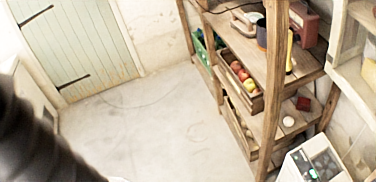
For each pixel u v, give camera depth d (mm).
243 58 902
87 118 2109
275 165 1316
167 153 1688
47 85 2065
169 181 1523
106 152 1795
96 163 1735
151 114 1983
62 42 1844
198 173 1524
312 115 1063
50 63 1929
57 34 1778
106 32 1928
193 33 2026
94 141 1898
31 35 1683
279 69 638
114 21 1885
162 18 2000
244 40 979
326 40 873
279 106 762
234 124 1523
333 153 863
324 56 811
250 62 878
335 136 1039
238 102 1240
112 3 1759
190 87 2104
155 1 1877
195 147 1675
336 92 862
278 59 610
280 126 1075
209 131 1745
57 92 2142
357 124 818
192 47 2182
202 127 1784
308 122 1043
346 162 950
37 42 1749
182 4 1869
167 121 1896
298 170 862
